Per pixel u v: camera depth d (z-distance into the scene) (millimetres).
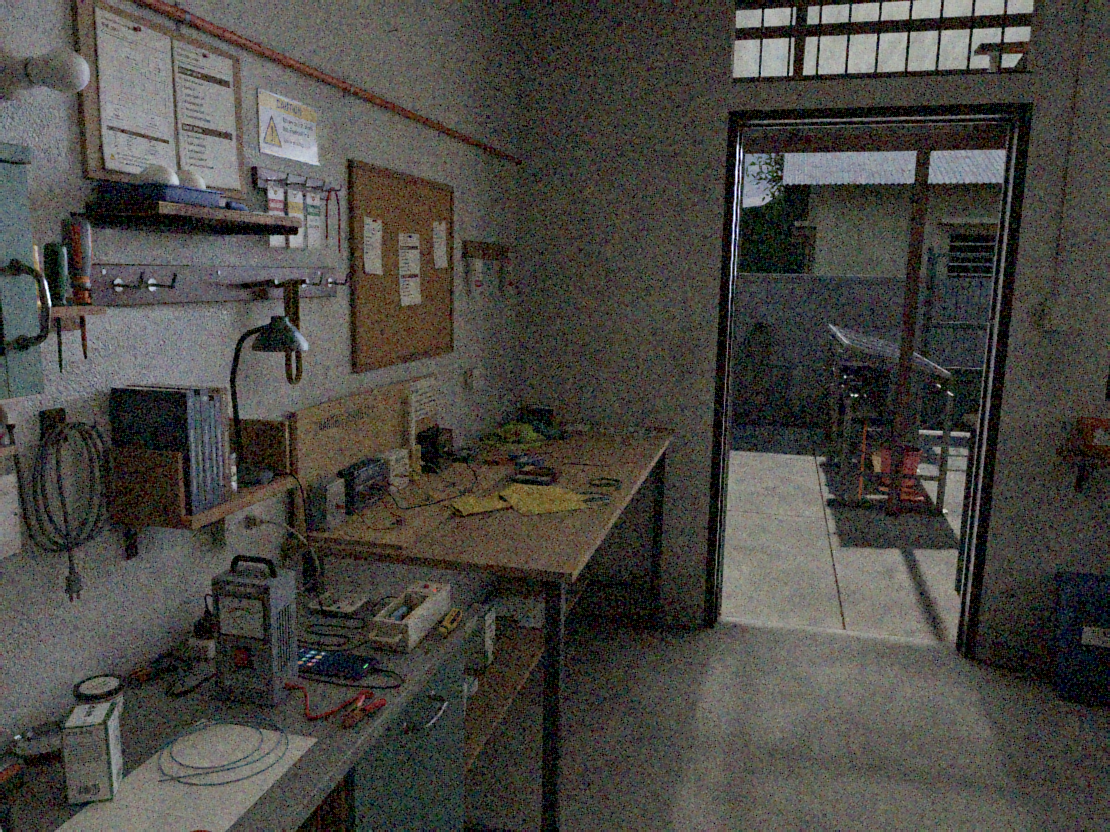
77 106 1357
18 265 1086
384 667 1587
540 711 2929
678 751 2699
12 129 1247
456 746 1858
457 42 2854
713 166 3354
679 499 3594
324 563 2203
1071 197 3060
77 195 1368
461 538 2035
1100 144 3013
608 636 3544
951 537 4995
